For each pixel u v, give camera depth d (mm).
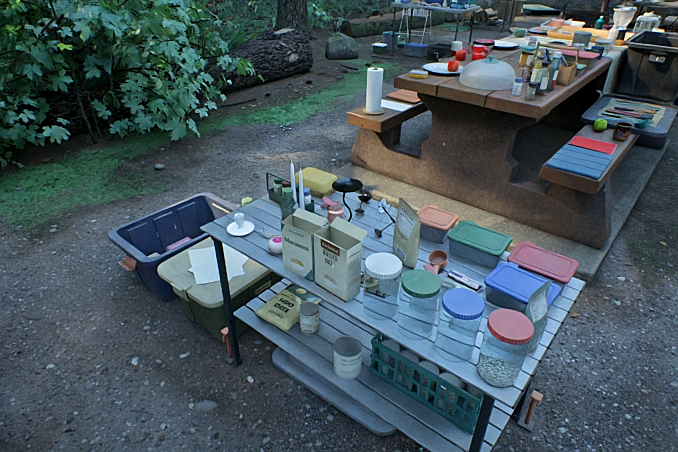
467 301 1126
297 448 1745
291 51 6064
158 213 2580
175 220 2676
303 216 1427
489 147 2872
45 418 1840
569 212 2718
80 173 3719
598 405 1916
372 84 3082
